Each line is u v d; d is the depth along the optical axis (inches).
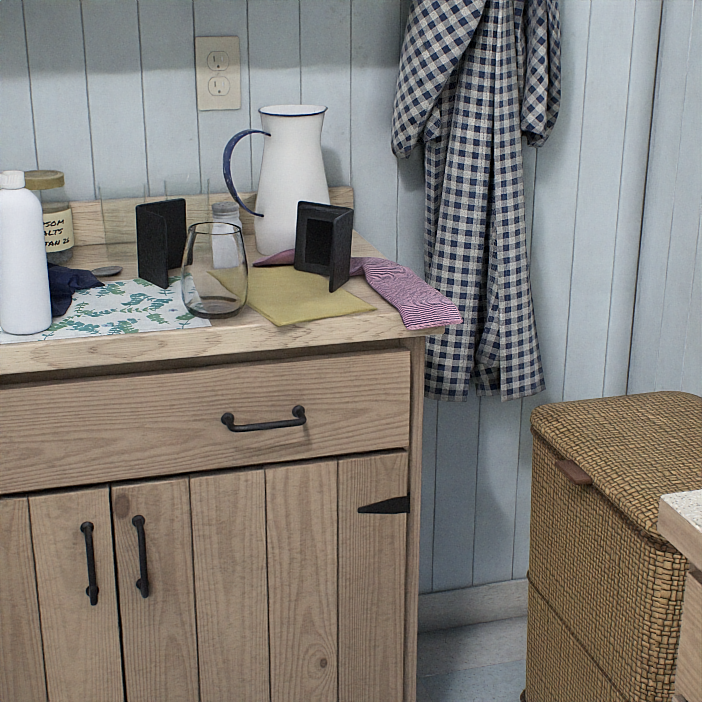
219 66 72.85
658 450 68.20
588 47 79.24
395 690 69.57
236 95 73.59
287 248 70.40
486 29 71.20
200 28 71.85
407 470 64.77
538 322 85.28
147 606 63.12
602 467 66.51
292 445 62.26
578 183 82.45
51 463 58.90
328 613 66.45
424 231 79.16
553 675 75.63
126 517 61.03
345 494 64.16
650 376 85.66
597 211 83.56
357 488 64.24
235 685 66.36
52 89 70.71
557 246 83.62
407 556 67.57
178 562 62.74
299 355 61.49
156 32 71.24
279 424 59.88
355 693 68.84
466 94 72.87
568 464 68.02
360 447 63.43
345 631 67.18
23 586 60.74
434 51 71.29
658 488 63.59
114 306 61.74
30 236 55.74
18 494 59.57
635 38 79.90
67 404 58.09
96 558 61.34
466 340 77.07
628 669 65.09
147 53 71.50
